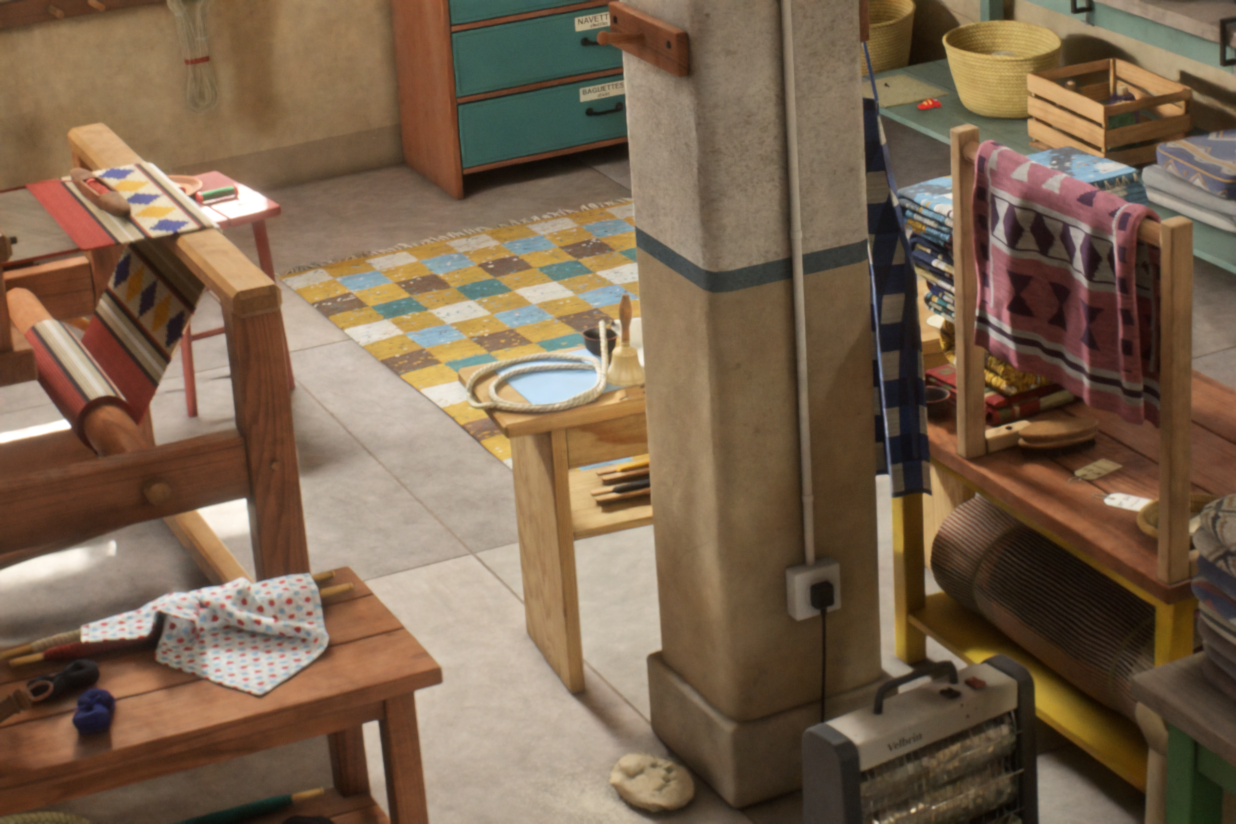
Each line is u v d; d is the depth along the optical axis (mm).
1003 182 4143
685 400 4256
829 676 4364
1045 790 4326
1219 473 4283
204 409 6150
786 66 4056
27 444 5546
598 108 7718
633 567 5245
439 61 7510
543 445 4663
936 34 8458
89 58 7431
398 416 6061
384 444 5908
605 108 7728
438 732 4634
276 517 4641
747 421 4178
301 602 4025
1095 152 6803
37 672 3860
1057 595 4393
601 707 4697
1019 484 4298
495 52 7529
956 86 7474
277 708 3736
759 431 4192
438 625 5040
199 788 4467
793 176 4102
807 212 4146
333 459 5837
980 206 4211
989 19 7975
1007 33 7575
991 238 4197
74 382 4891
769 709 4321
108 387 4856
